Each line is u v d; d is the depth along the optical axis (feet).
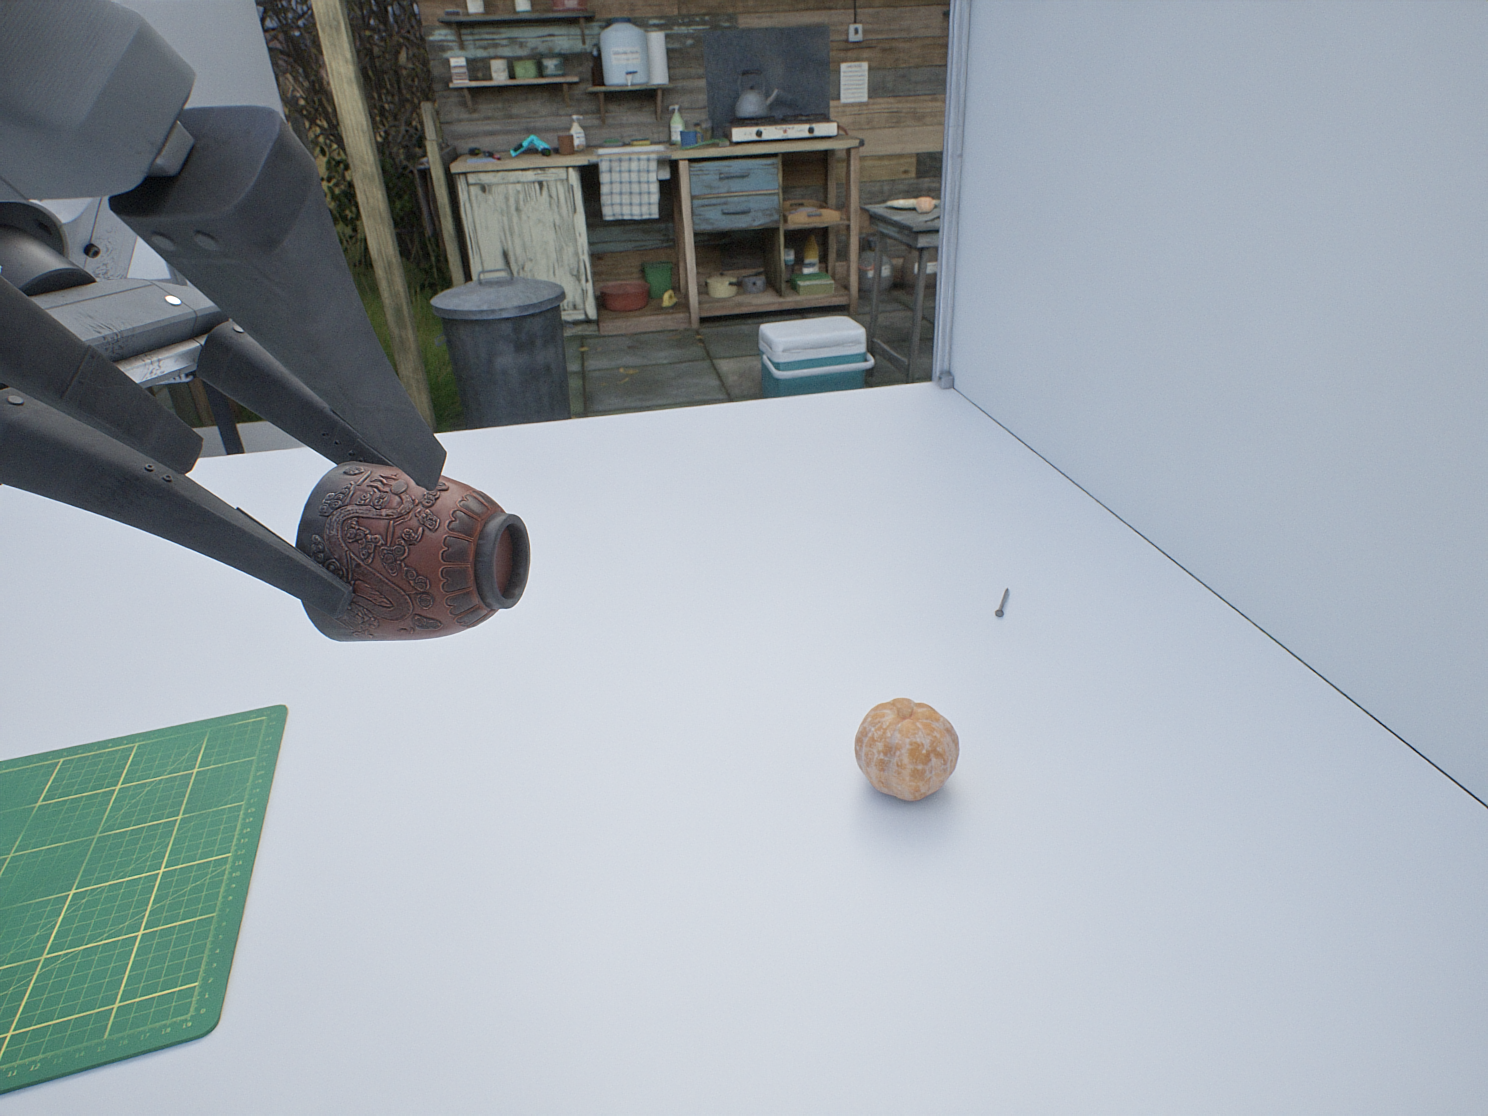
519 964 1.678
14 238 1.136
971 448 3.782
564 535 3.234
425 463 0.930
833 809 1.991
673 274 17.357
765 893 1.797
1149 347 2.868
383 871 1.891
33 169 0.530
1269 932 1.668
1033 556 2.949
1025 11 3.351
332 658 2.604
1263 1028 1.506
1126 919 1.706
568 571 2.998
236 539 1.076
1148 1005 1.552
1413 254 1.920
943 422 4.065
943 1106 1.417
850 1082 1.457
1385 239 1.982
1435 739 2.019
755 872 1.845
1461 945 1.627
